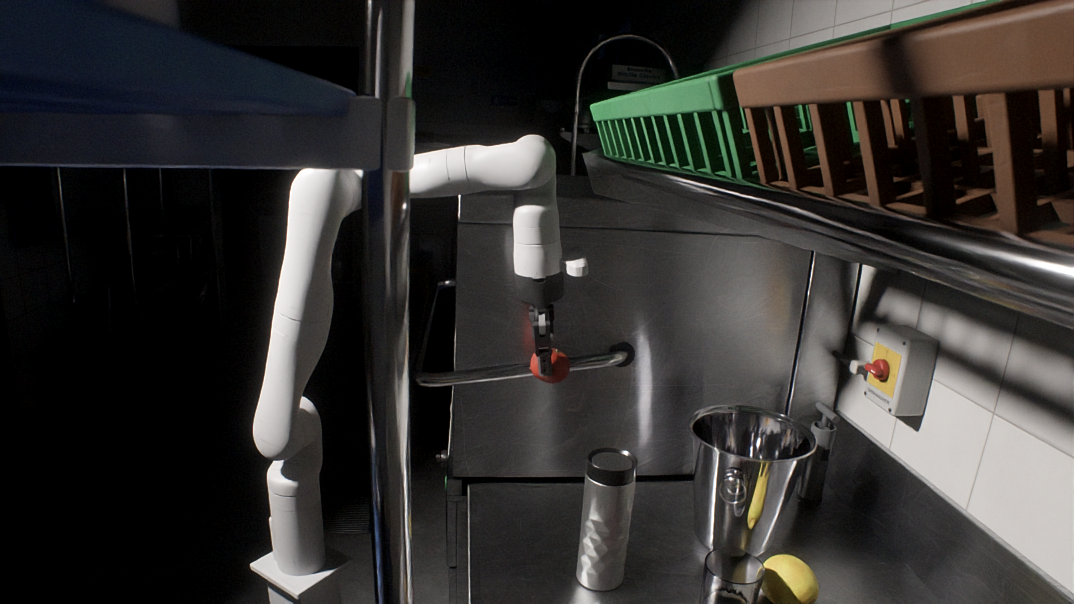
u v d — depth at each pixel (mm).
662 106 573
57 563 2079
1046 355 748
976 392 866
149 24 107
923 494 943
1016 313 798
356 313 5430
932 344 944
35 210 2910
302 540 1105
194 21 4082
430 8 4245
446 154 921
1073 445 705
